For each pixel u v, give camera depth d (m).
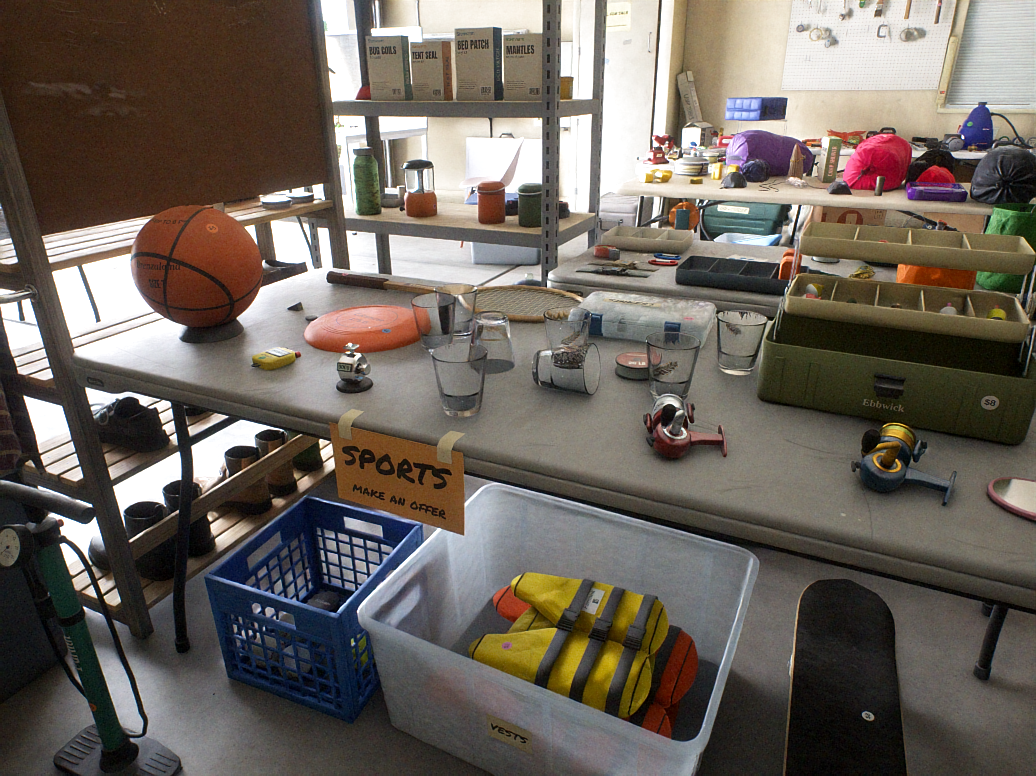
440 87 2.021
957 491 0.842
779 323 1.178
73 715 1.434
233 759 1.337
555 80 1.798
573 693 1.246
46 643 1.524
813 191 3.164
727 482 0.865
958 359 1.109
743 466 0.901
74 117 1.309
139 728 1.403
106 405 1.634
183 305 1.273
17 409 1.393
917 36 5.332
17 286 1.325
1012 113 5.275
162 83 1.461
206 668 1.547
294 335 1.393
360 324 1.365
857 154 3.135
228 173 1.652
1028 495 0.817
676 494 0.845
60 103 1.282
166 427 1.725
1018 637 1.611
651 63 5.778
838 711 1.309
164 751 1.334
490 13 6.429
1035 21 5.062
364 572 1.704
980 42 5.239
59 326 1.330
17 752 1.355
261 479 1.940
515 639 1.360
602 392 1.122
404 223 2.162
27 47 1.217
